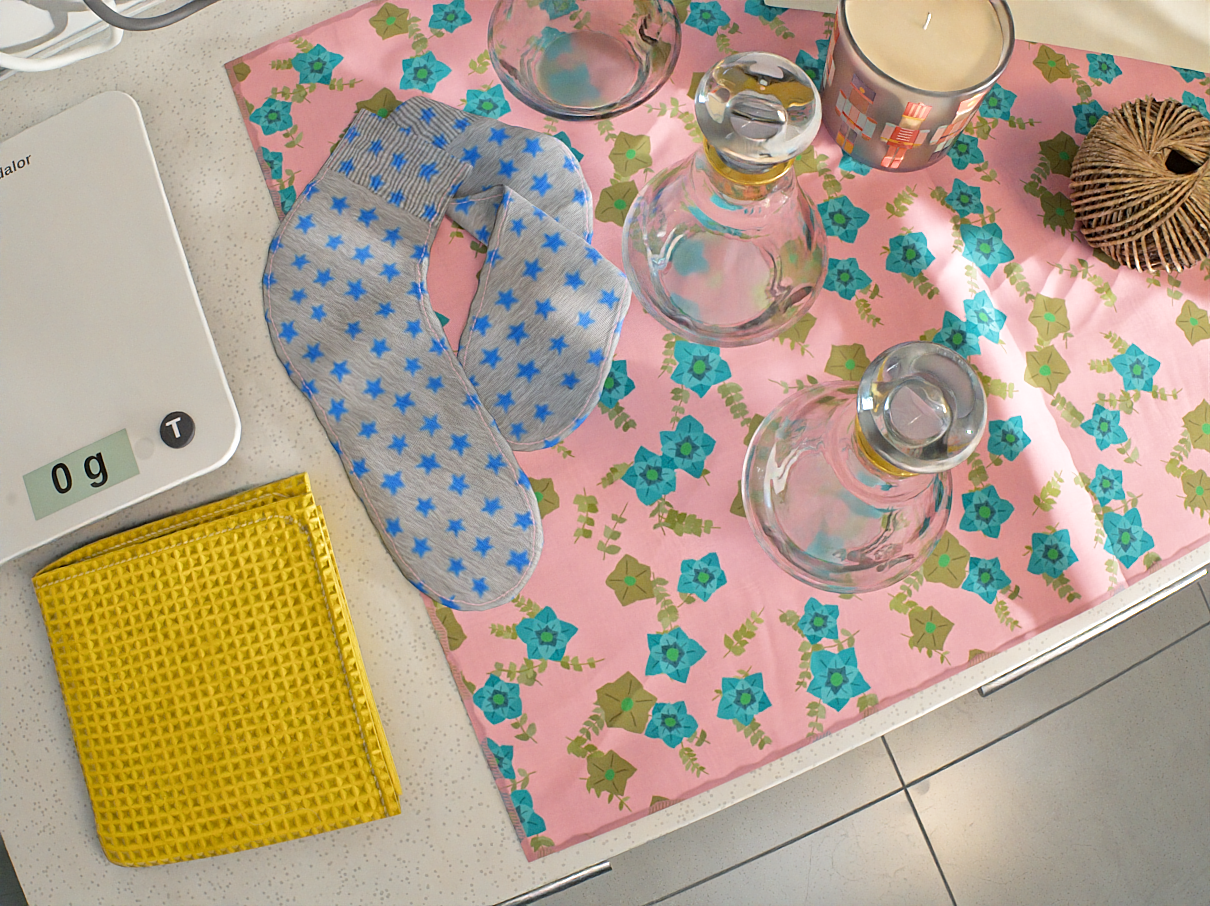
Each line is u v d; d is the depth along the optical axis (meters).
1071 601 0.596
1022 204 0.646
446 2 0.672
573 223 0.640
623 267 0.637
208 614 0.583
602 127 0.654
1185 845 1.428
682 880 1.428
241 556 0.589
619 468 0.615
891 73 0.570
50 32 0.655
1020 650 0.597
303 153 0.652
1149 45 0.669
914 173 0.649
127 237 0.624
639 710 0.590
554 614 0.600
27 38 0.649
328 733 0.571
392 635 0.599
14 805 0.578
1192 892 1.415
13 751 0.584
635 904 1.422
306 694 0.575
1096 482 0.614
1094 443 0.618
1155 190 0.575
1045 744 1.460
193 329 0.613
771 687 0.593
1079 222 0.644
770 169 0.483
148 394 0.606
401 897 0.571
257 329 0.632
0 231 0.626
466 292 0.634
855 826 1.441
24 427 0.602
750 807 1.447
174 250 0.623
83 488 0.595
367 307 0.630
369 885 0.573
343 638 0.580
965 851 1.433
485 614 0.600
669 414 0.621
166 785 0.565
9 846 0.573
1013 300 0.634
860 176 0.648
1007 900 1.418
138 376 0.608
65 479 0.596
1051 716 1.468
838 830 1.440
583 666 0.595
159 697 0.574
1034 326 0.631
